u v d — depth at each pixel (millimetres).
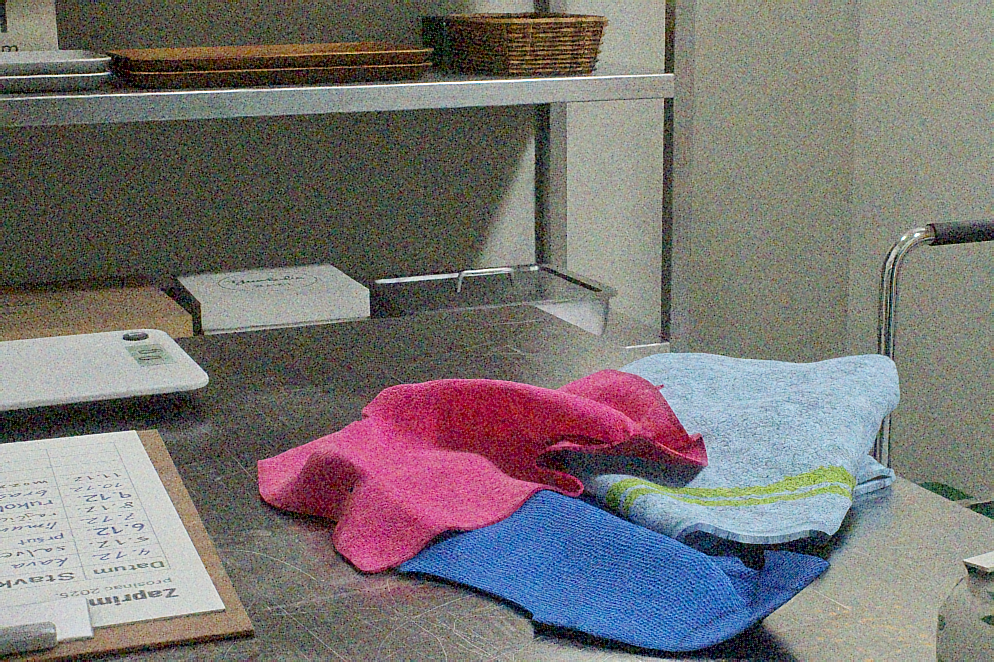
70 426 999
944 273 2724
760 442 848
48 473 893
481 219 2675
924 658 660
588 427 844
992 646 449
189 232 2494
